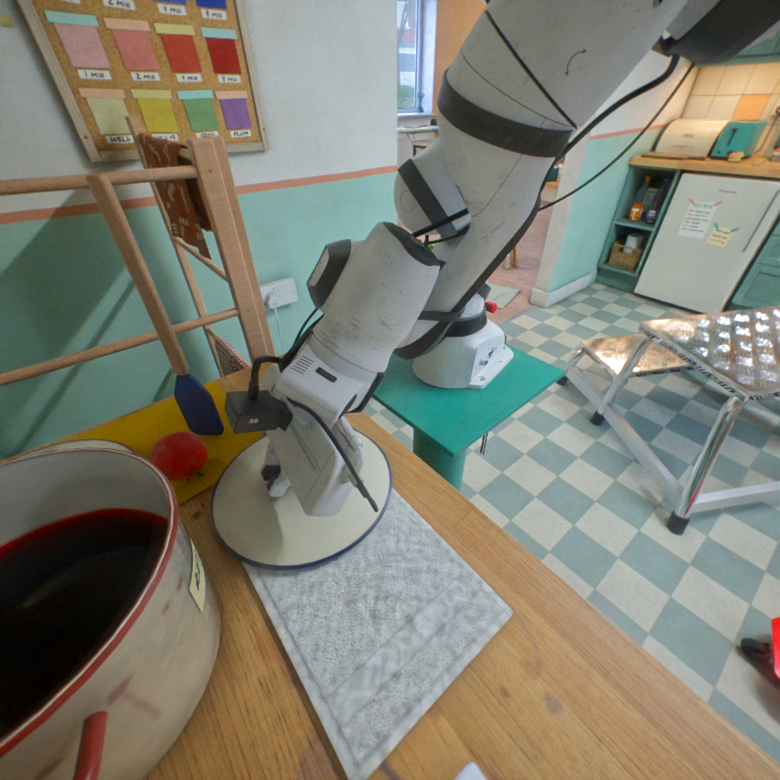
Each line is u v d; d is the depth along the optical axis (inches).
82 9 33.13
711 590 50.59
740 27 11.15
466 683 13.39
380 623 14.65
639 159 104.37
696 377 86.93
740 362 53.95
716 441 51.67
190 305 49.47
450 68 11.96
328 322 14.86
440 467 34.82
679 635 46.50
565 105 10.80
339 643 14.15
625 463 67.20
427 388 28.97
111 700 9.22
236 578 16.22
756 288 98.53
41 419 45.04
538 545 55.19
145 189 41.28
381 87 52.50
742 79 102.19
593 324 106.53
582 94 10.65
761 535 56.74
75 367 44.71
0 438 43.48
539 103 10.71
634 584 51.03
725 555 54.30
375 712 12.63
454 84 11.51
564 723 12.61
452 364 28.07
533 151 11.63
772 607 49.14
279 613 14.96
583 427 74.28
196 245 35.52
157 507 13.94
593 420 74.74
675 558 53.86
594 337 101.00
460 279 16.76
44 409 44.75
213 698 13.13
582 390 78.26
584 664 13.84
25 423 44.26
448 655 13.85
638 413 77.45
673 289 110.78
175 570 10.84
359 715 12.58
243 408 14.54
